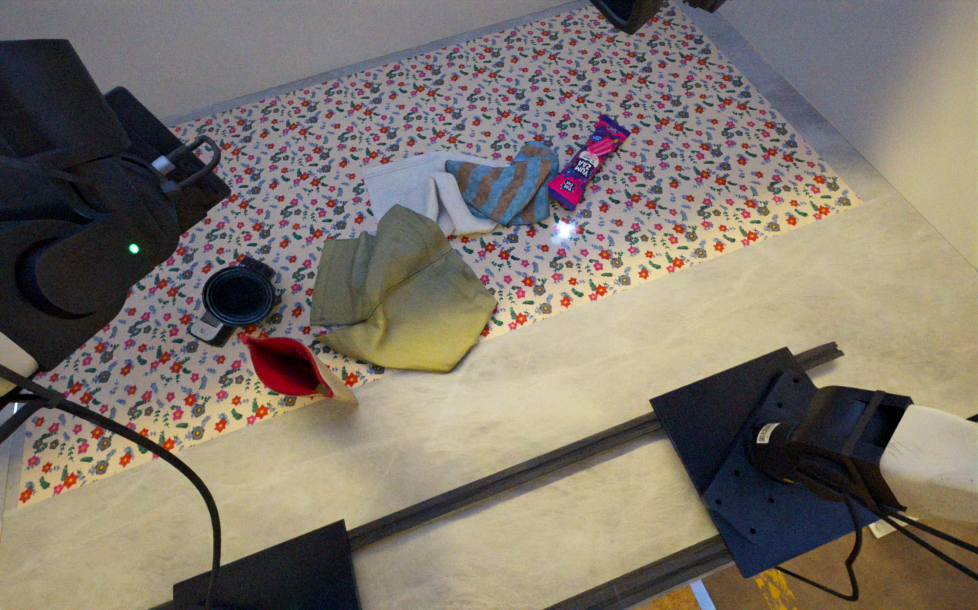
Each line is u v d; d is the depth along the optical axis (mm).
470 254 543
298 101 680
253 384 487
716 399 426
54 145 180
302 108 673
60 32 531
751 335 478
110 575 414
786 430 353
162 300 540
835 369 457
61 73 176
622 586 371
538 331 495
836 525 376
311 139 644
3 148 163
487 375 476
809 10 575
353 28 656
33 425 481
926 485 239
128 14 539
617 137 580
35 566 421
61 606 406
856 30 530
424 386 475
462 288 511
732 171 574
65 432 476
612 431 425
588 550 400
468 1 681
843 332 474
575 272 523
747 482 385
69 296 165
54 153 174
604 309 502
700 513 408
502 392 467
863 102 550
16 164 164
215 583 252
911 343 464
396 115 655
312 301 526
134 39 566
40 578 417
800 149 583
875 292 491
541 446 442
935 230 520
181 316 529
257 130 658
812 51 589
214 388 487
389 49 709
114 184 201
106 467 457
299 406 473
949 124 474
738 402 424
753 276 508
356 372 486
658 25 708
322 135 646
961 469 227
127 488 447
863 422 276
